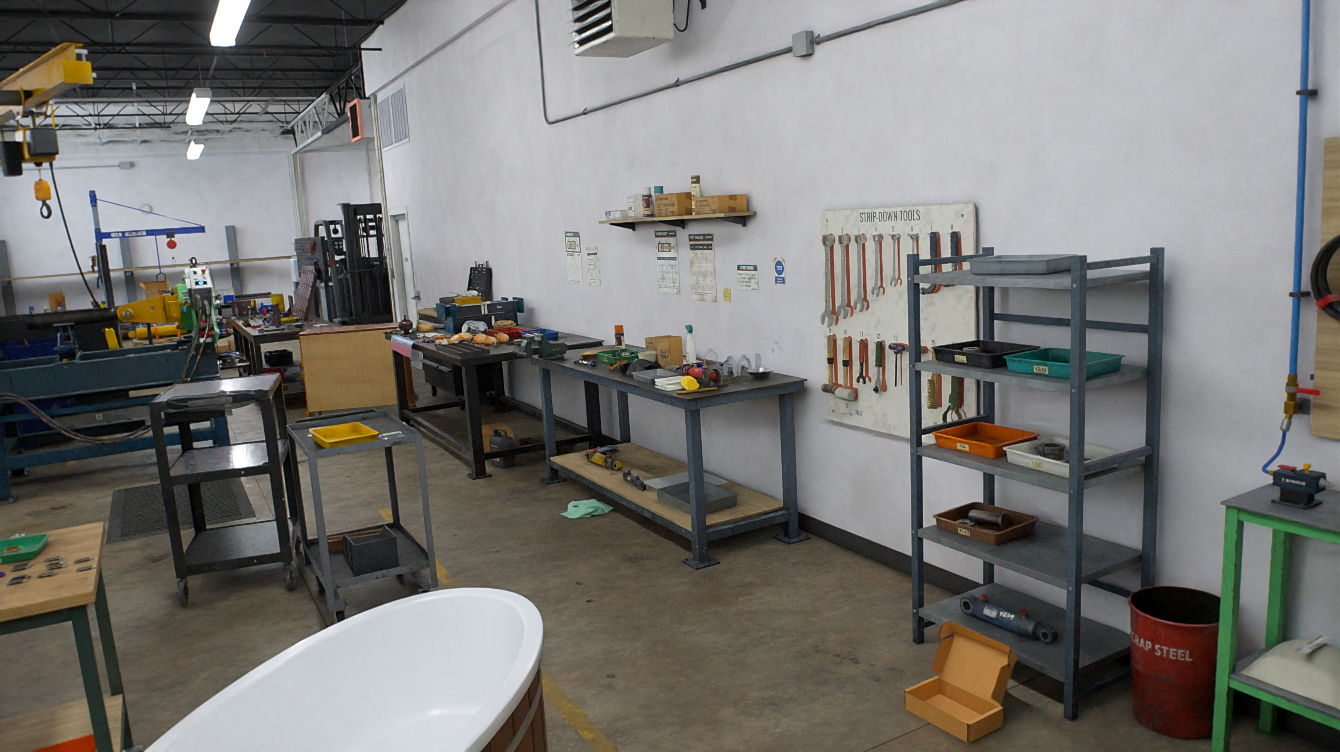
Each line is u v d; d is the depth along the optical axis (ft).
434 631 9.245
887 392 14.667
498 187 29.306
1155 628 9.819
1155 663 9.887
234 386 16.117
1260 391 9.692
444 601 9.265
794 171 16.158
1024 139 11.901
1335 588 9.257
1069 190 11.422
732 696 11.486
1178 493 10.672
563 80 23.998
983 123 12.443
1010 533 11.567
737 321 18.365
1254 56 9.276
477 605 9.256
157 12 34.075
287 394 32.431
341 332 28.918
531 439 25.085
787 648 12.672
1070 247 11.522
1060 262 10.804
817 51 15.197
